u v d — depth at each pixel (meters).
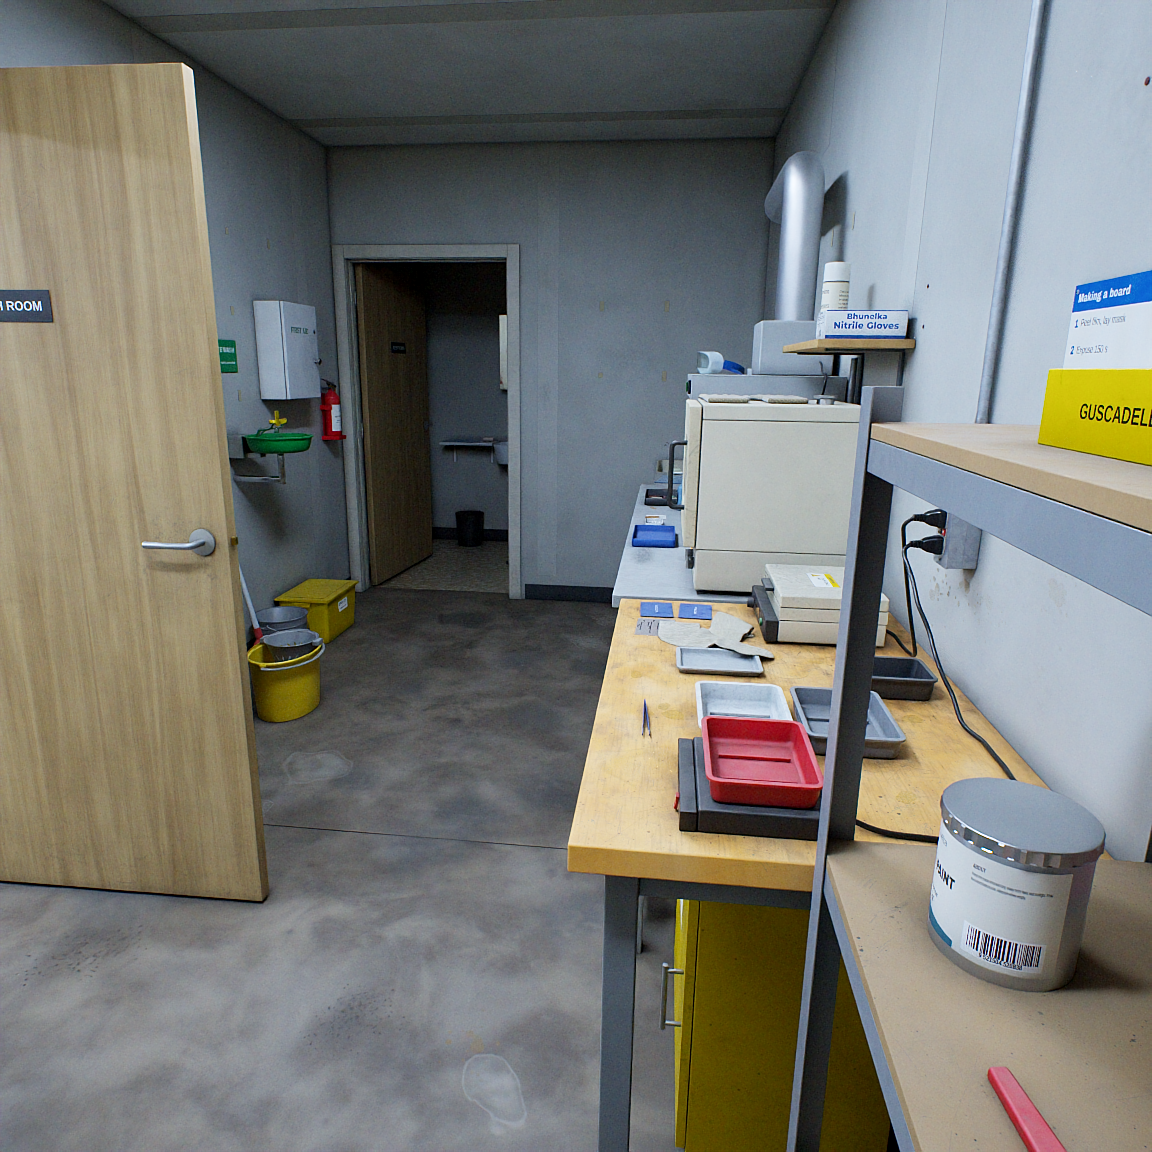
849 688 0.760
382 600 4.981
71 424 1.874
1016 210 1.187
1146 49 0.880
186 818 2.110
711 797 0.930
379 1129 1.526
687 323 4.534
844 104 2.496
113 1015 1.785
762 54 3.143
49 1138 1.500
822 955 0.833
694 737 1.083
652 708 1.246
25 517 1.945
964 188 1.421
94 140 1.711
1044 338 1.093
